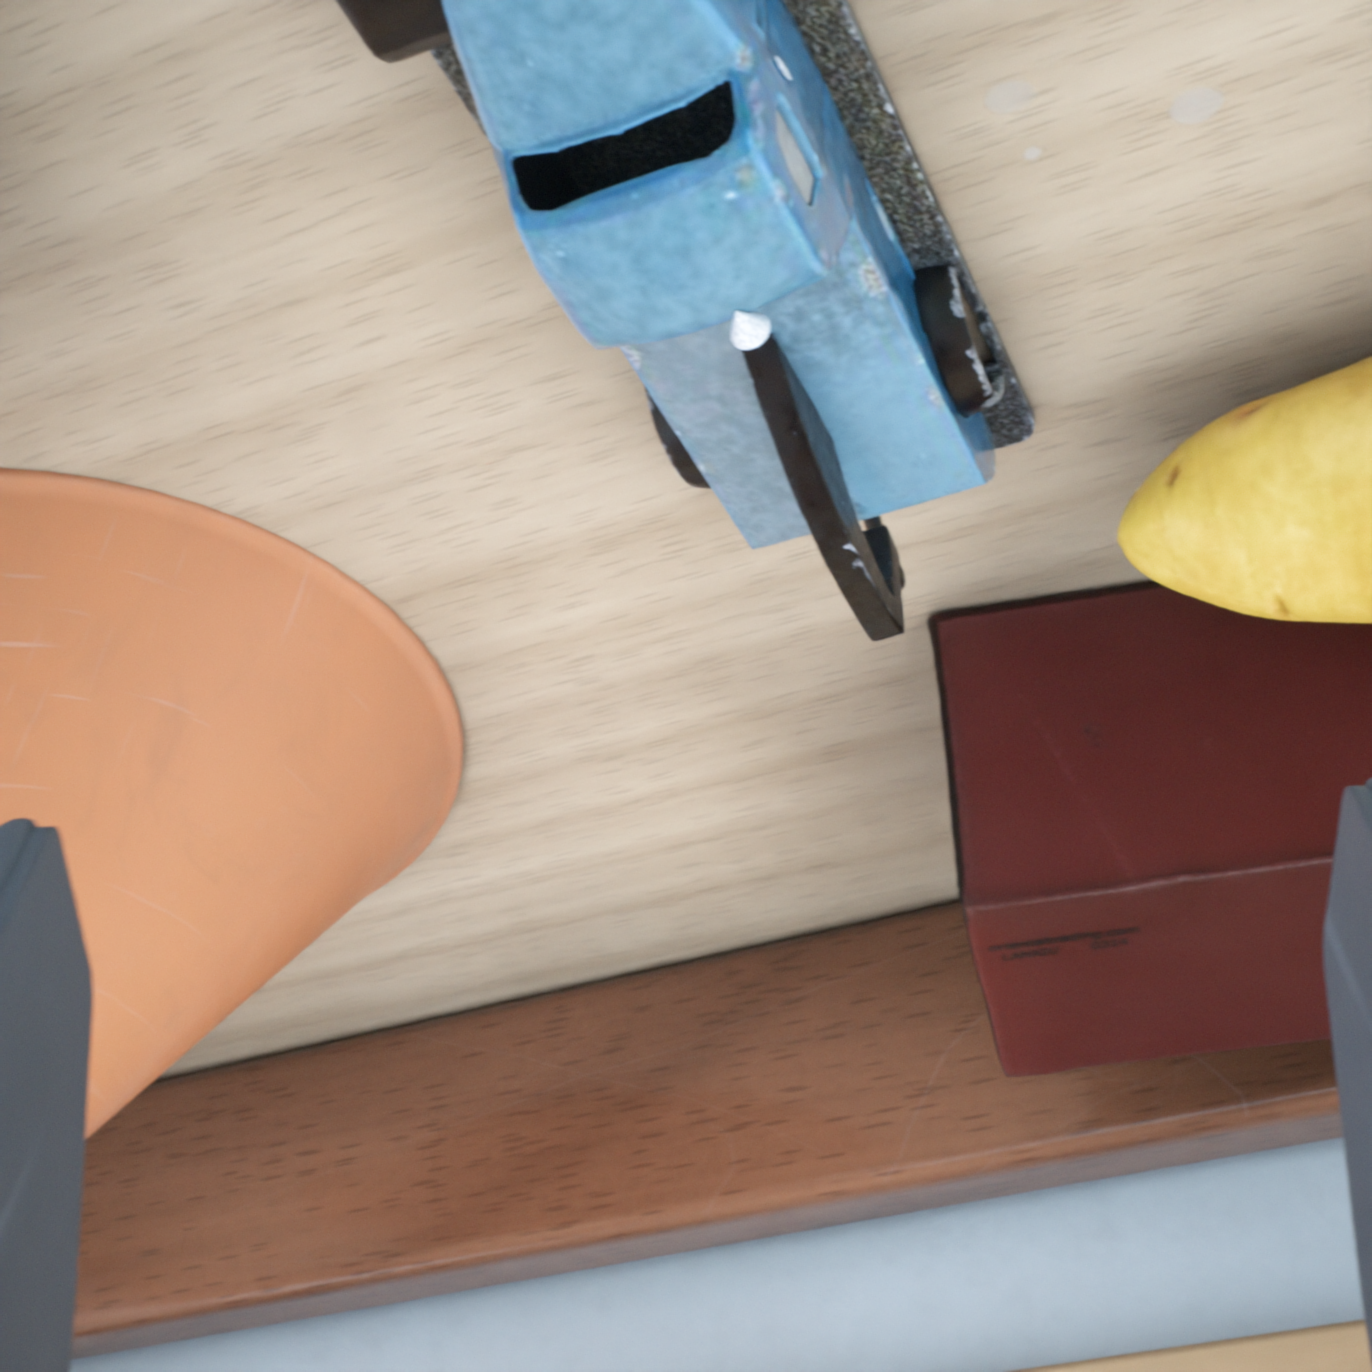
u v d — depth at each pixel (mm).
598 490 287
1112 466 283
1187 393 272
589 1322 378
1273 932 284
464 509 290
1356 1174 114
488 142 239
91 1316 402
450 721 326
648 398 262
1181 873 272
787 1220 359
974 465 259
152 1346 415
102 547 285
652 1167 367
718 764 340
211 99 234
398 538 294
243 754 294
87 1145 425
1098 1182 352
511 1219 374
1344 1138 116
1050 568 300
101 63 230
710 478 260
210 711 291
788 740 334
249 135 238
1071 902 277
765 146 207
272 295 258
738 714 329
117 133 238
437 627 311
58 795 282
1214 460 254
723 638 313
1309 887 275
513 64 206
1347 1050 115
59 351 265
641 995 388
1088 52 230
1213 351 266
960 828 285
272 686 296
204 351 265
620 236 210
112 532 285
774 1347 361
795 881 369
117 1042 288
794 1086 364
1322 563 249
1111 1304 340
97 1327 401
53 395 271
